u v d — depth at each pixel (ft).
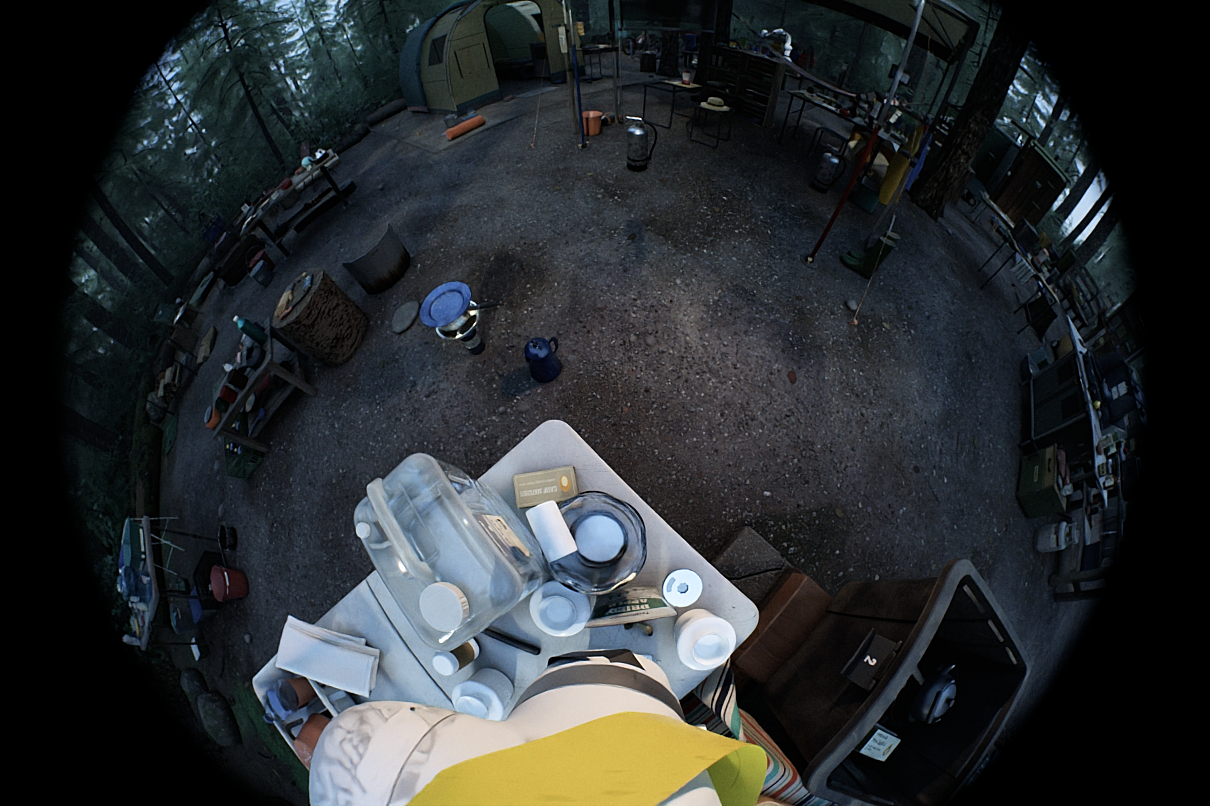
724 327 5.343
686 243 6.312
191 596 1.751
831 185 7.121
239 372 3.549
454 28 8.057
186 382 6.161
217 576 2.736
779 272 5.894
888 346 4.991
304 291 4.315
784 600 1.960
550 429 2.083
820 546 3.631
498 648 1.461
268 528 3.940
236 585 2.924
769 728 1.338
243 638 2.588
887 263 6.092
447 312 4.250
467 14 7.736
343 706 0.966
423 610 0.860
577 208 7.069
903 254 6.299
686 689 1.288
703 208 6.921
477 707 1.067
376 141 13.181
